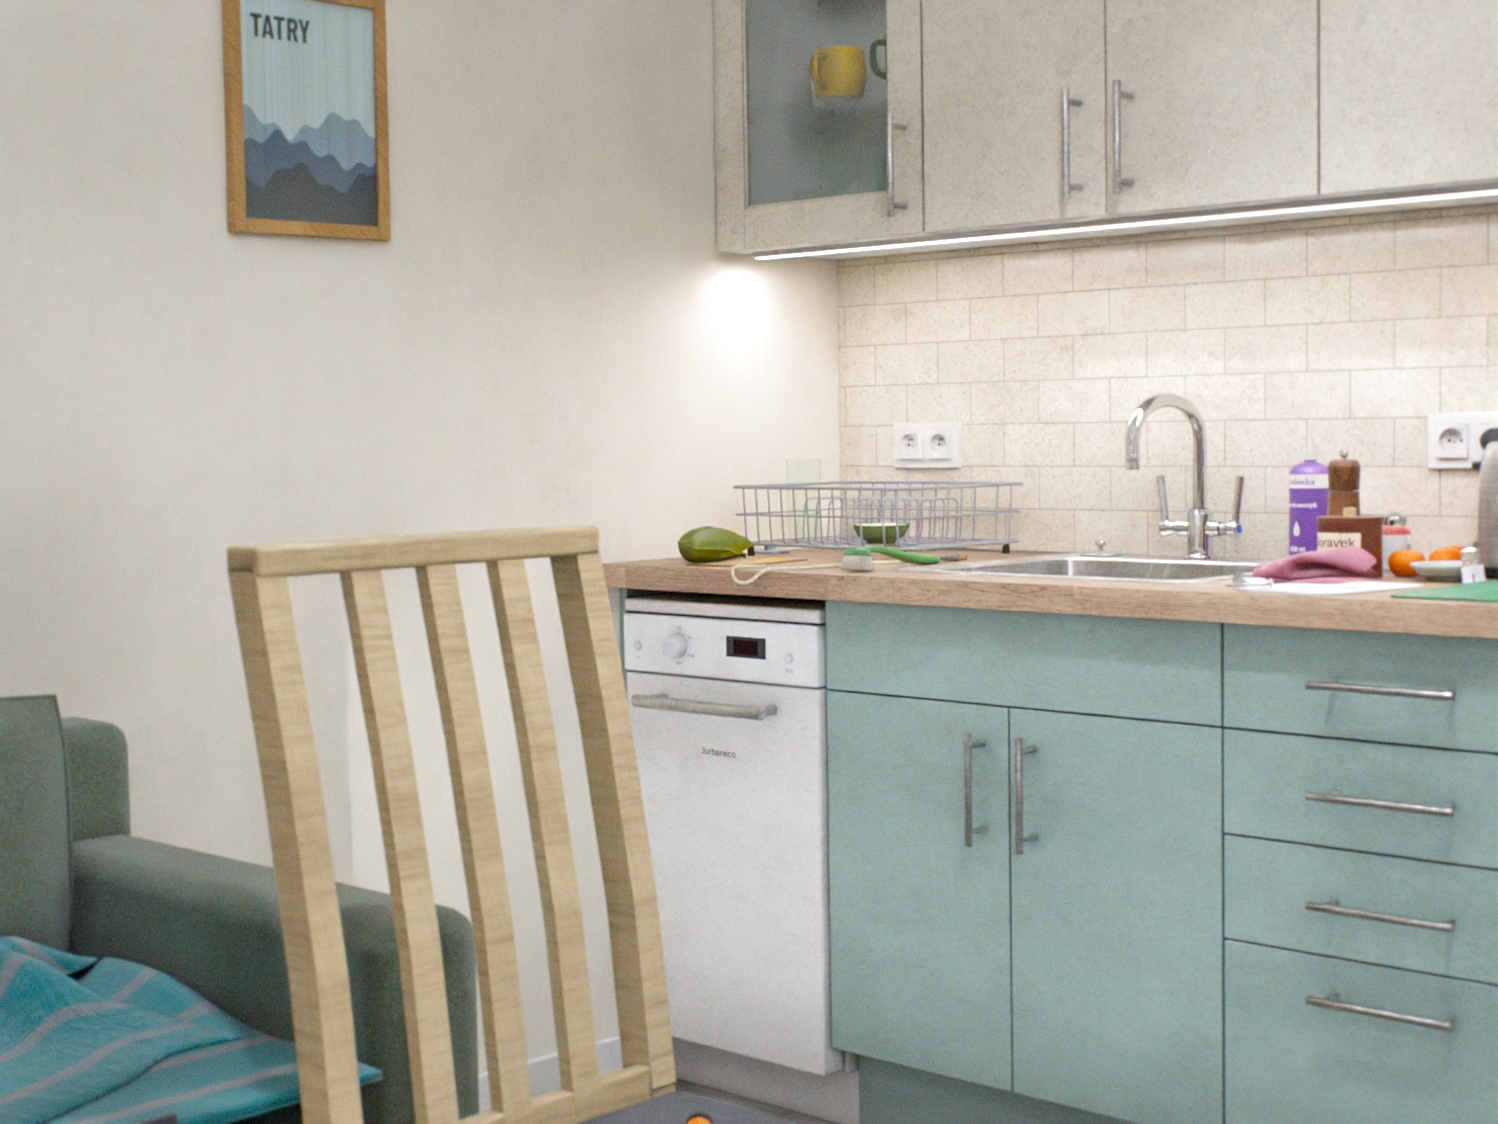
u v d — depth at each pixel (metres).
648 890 2.290
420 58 3.471
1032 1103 3.321
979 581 3.204
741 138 3.888
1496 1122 2.734
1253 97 3.174
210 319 3.216
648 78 3.820
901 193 3.640
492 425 3.597
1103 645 3.106
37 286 3.021
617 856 2.285
